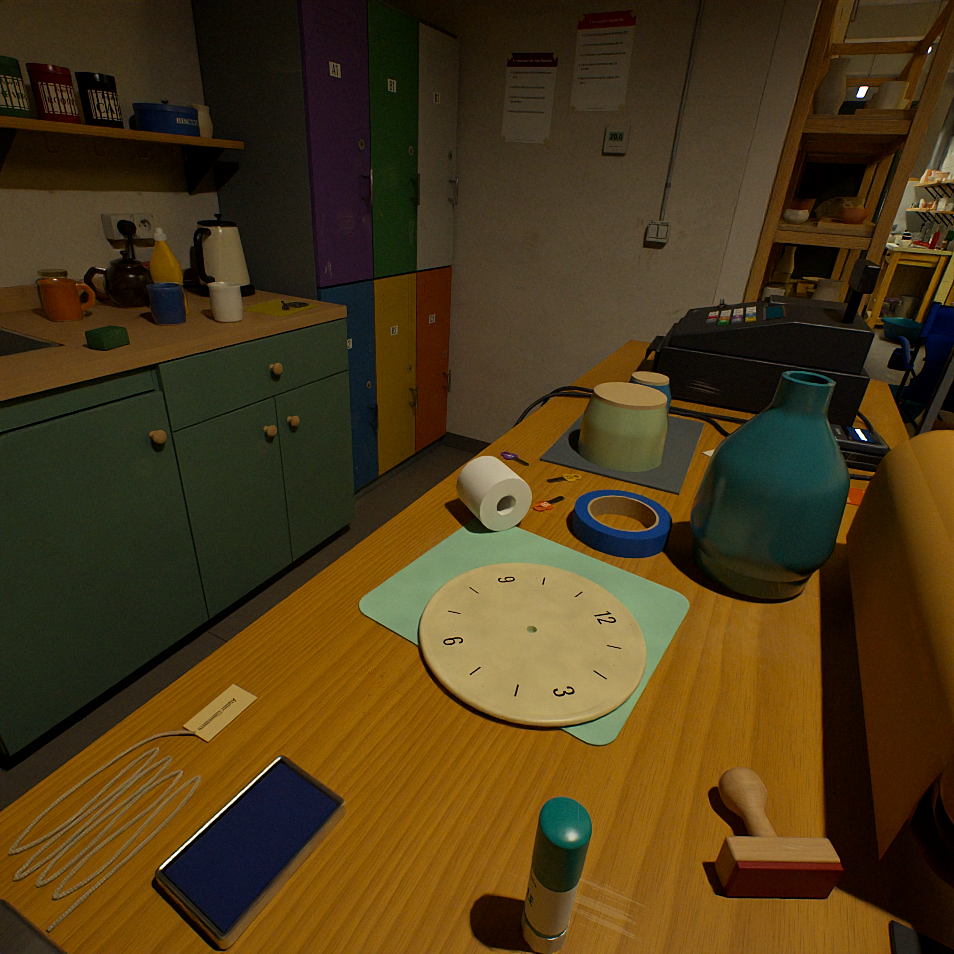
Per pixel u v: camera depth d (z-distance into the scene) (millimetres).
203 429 1488
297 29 1627
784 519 523
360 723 421
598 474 809
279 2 1622
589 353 2529
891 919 325
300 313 1713
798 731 437
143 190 1779
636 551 626
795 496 514
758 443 534
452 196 2505
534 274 2510
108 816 350
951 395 2713
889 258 6576
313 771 386
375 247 2139
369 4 1809
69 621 1302
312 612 525
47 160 1539
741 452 544
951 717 297
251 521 1727
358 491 2521
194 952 293
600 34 2060
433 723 425
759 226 2055
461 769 393
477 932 308
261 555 1804
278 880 316
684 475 815
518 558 615
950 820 322
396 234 2230
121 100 1659
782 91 1884
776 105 1905
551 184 2334
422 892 324
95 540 1307
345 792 374
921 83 9299
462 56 2309
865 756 420
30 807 354
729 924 318
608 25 2039
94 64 1577
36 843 334
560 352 2590
